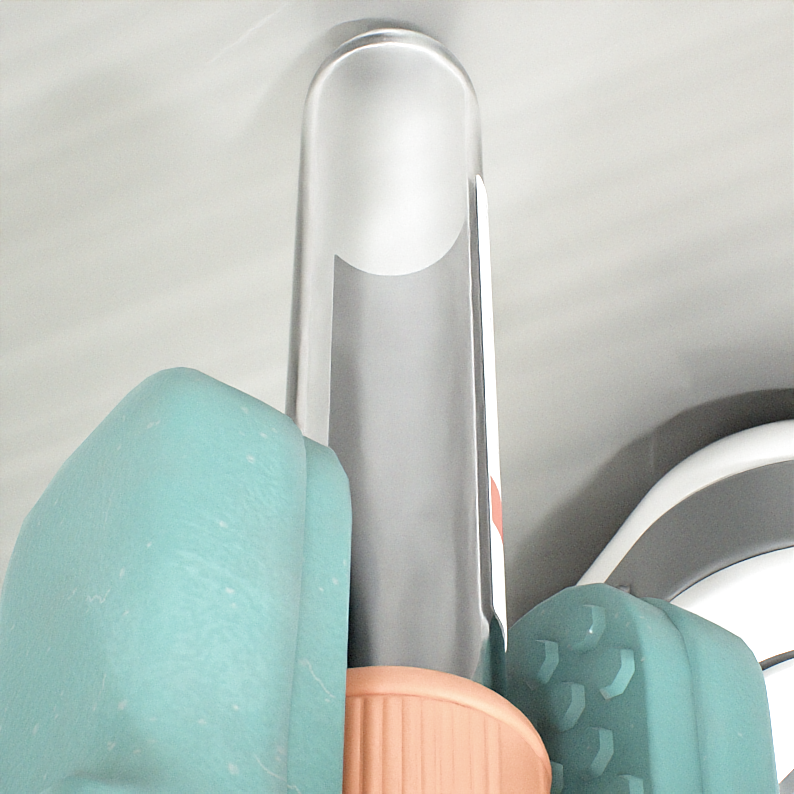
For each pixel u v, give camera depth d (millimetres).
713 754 109
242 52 153
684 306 171
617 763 109
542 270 168
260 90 155
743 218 164
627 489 187
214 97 156
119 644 93
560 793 112
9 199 163
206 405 101
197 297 170
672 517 171
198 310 171
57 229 165
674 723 109
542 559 194
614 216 164
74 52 153
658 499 174
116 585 96
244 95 156
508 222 165
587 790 110
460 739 101
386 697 102
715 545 165
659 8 150
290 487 100
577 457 184
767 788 111
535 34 152
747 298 170
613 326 173
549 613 121
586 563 194
